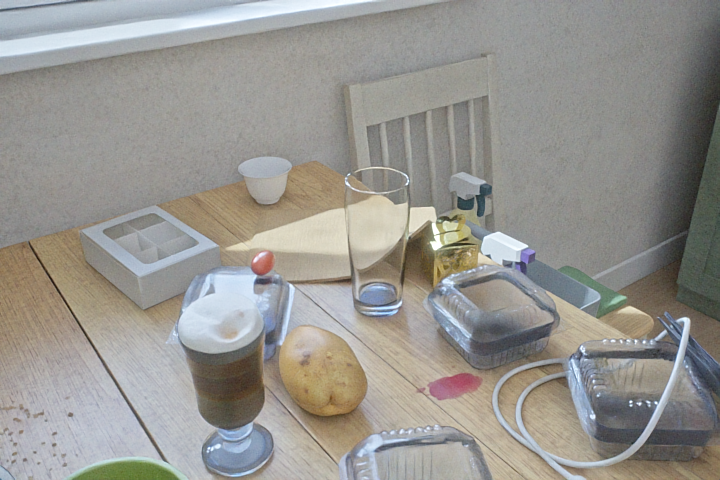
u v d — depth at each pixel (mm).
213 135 1217
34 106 1029
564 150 1825
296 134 1317
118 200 1162
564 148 1822
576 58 1709
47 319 884
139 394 757
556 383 761
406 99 1367
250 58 1202
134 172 1159
